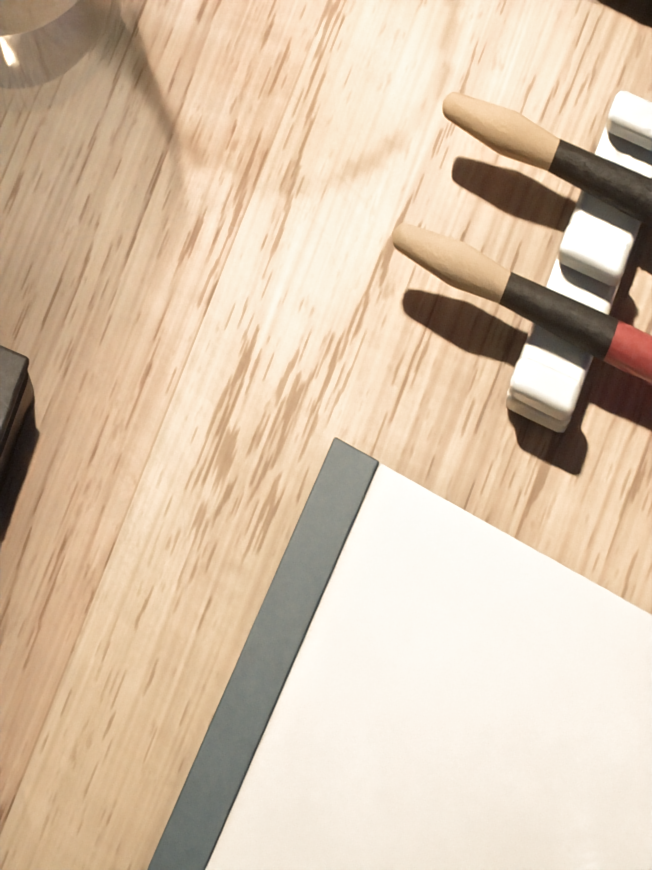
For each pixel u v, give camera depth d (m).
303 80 0.551
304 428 0.531
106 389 0.537
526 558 0.511
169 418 0.534
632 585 0.516
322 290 0.538
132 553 0.527
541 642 0.507
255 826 0.503
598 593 0.508
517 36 0.549
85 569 0.527
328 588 0.514
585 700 0.503
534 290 0.516
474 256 0.518
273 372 0.535
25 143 0.553
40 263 0.546
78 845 0.513
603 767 0.500
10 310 0.543
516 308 0.518
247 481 0.529
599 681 0.504
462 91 0.547
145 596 0.525
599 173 0.521
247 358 0.536
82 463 0.533
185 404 0.535
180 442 0.533
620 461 0.523
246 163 0.547
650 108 0.525
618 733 0.501
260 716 0.507
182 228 0.545
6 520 0.532
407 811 0.501
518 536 0.521
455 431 0.528
